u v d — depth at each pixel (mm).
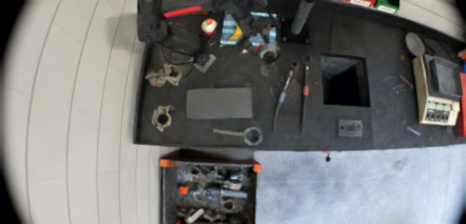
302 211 1672
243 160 1607
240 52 922
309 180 1712
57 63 435
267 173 1726
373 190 1684
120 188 794
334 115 885
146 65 910
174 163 1302
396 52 934
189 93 902
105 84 692
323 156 1741
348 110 888
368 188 1688
